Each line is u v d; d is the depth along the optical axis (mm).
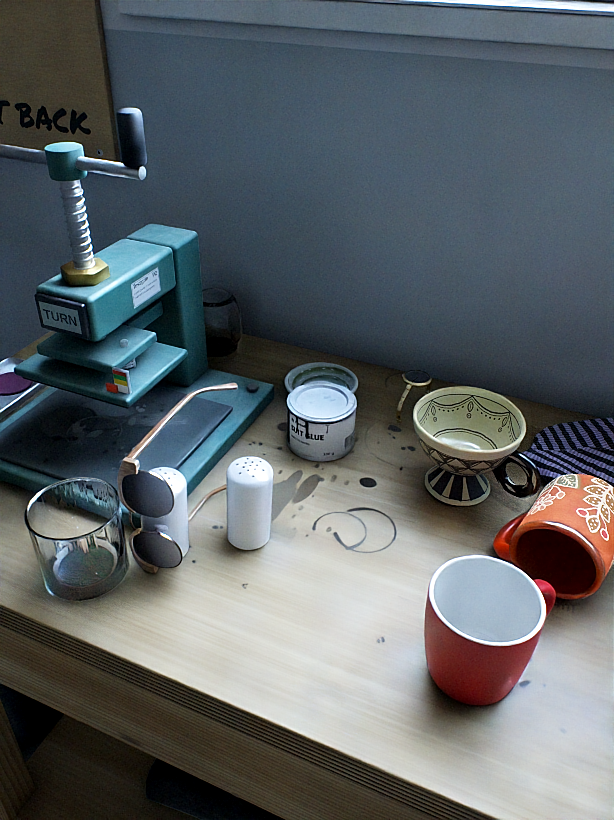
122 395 721
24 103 1009
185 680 585
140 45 902
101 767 1214
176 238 815
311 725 554
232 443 840
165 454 786
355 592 664
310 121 863
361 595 661
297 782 677
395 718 560
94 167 641
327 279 968
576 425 876
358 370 992
